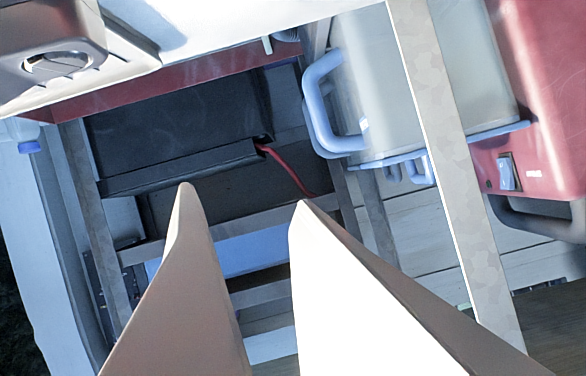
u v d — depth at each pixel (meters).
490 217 1.137
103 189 0.886
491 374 0.074
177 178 0.885
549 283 1.145
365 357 0.094
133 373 0.051
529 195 0.486
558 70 0.415
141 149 0.887
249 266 0.891
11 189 1.074
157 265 0.897
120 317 0.836
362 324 0.096
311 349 0.111
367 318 0.095
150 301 0.064
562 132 0.415
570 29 0.414
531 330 0.663
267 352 1.157
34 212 1.073
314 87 0.493
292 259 0.125
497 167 0.537
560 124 0.415
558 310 0.704
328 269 0.109
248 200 1.157
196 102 0.883
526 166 0.468
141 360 0.054
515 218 0.613
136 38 0.259
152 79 0.796
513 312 0.332
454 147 0.333
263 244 0.890
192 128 0.884
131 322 0.059
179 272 0.073
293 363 0.781
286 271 0.966
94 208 0.837
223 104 0.882
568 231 0.490
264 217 0.847
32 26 0.118
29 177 1.073
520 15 0.418
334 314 0.105
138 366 0.053
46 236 1.072
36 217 1.073
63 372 1.072
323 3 0.298
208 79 0.793
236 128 0.881
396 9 0.334
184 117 0.884
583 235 0.470
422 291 0.094
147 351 0.055
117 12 0.231
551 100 0.416
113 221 1.168
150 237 1.150
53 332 1.072
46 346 1.073
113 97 0.798
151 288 0.067
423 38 0.333
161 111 0.886
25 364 4.051
